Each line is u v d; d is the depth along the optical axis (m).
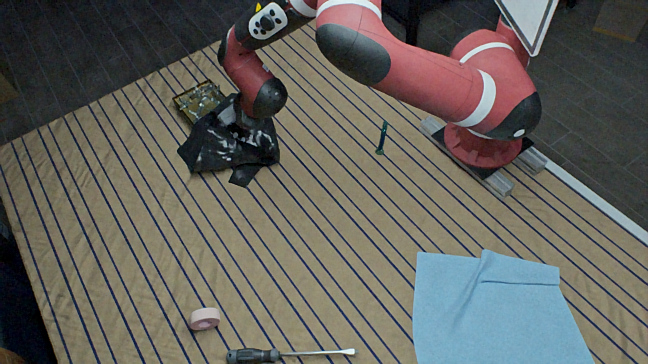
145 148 1.440
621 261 1.114
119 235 1.265
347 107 1.475
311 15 0.864
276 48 1.669
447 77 0.770
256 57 1.065
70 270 1.214
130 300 1.153
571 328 1.033
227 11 3.353
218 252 1.212
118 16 3.421
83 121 1.530
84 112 1.554
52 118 2.851
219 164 1.315
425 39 3.010
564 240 1.157
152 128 1.487
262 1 0.895
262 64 1.074
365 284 1.130
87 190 1.363
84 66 3.117
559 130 2.498
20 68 3.157
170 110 1.528
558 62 2.796
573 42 2.887
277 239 1.220
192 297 1.145
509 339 1.030
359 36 0.689
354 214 1.246
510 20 0.965
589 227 1.172
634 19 2.923
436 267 1.140
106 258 1.227
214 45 1.706
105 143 1.465
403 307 1.090
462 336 1.041
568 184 1.249
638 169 2.318
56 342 1.106
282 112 1.484
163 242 1.242
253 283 1.154
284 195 1.299
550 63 2.796
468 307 1.076
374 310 1.092
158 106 1.544
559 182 1.255
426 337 1.046
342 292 1.123
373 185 1.296
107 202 1.332
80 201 1.341
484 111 0.830
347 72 0.743
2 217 2.447
